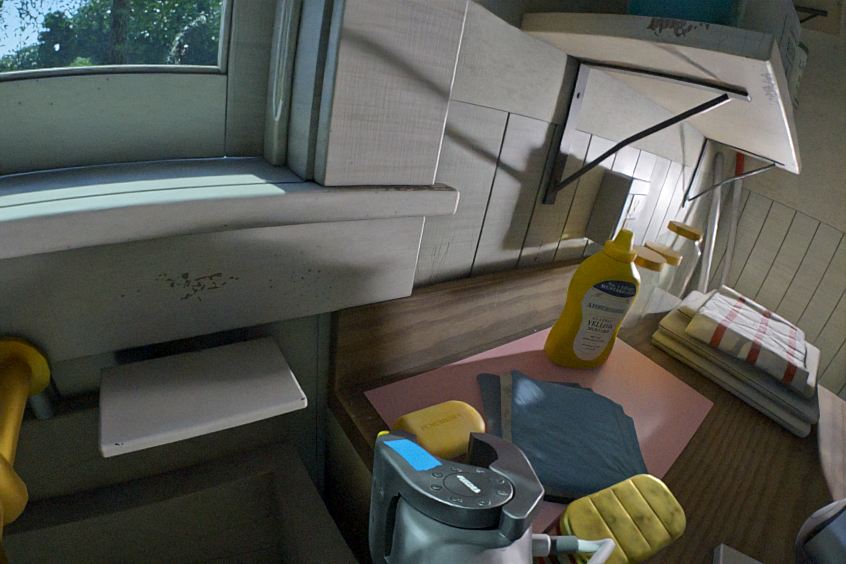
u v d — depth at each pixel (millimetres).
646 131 336
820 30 495
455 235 398
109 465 258
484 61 311
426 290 394
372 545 198
